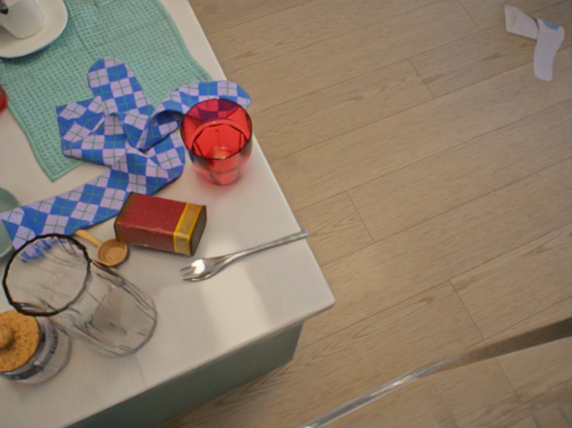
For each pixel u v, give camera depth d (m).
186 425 1.293
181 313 0.572
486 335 1.404
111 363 0.549
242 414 1.307
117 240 0.578
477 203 1.564
